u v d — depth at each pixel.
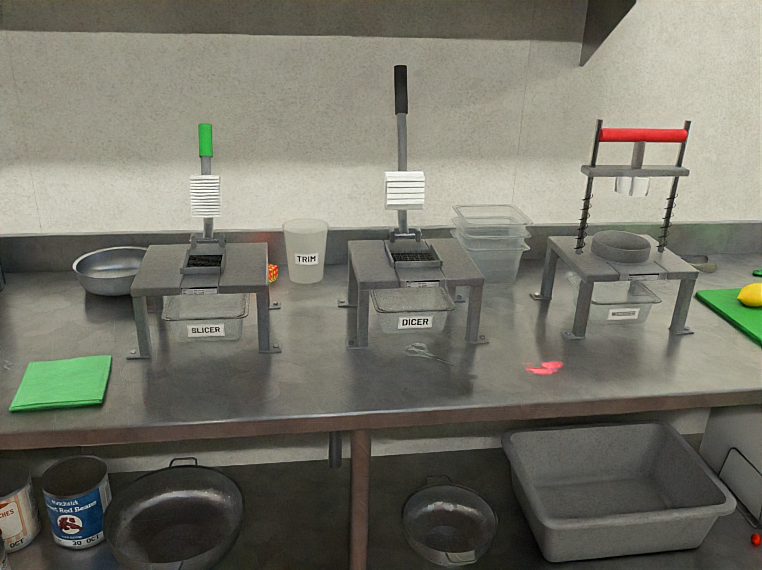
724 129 1.846
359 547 1.400
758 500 1.873
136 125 1.623
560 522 1.620
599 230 1.893
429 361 1.380
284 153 1.702
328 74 1.638
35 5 1.485
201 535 1.751
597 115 1.778
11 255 1.685
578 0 1.649
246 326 1.490
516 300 1.655
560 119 1.768
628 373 1.362
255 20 1.564
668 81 1.767
